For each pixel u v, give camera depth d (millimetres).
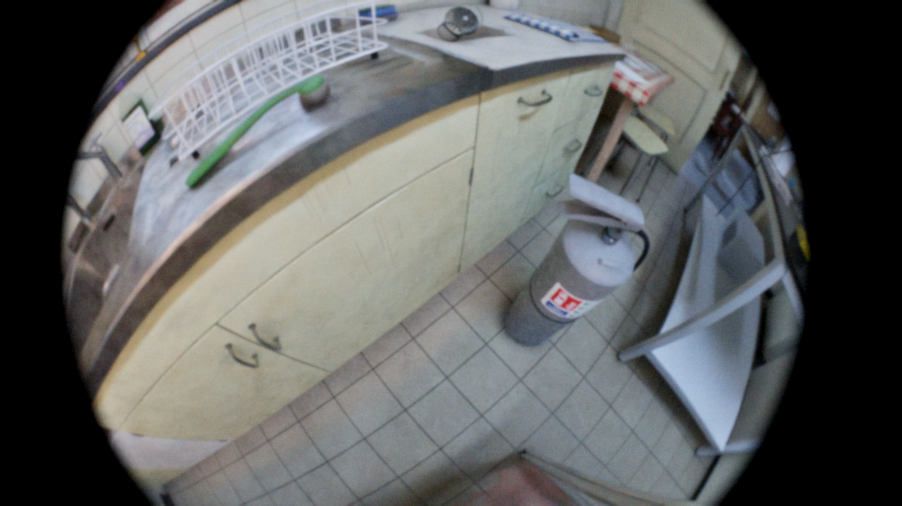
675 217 1352
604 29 1171
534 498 716
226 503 595
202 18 253
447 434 875
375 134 322
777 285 838
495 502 723
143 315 199
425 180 504
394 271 678
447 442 859
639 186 1468
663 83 842
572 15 1051
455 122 436
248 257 334
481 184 661
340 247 473
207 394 436
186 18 265
